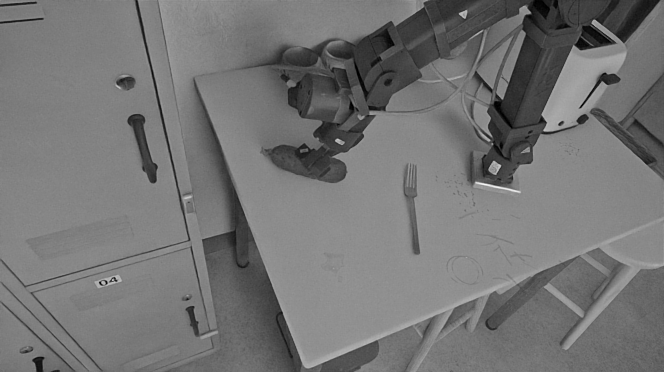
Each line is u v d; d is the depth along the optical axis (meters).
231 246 1.522
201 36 0.876
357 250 0.719
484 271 0.727
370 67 0.557
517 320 1.497
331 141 0.682
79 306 0.803
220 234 1.437
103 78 0.488
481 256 0.744
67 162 0.554
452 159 0.880
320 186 0.793
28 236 0.623
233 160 0.803
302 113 0.609
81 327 0.866
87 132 0.533
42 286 0.720
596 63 0.831
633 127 2.129
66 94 0.485
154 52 0.490
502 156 0.795
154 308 0.929
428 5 0.549
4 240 0.610
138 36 0.468
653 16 1.261
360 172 0.826
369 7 0.992
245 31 0.908
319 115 0.600
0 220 0.581
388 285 0.687
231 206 1.348
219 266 1.475
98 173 0.588
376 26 1.042
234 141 0.833
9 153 0.511
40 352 0.874
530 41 0.619
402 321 0.653
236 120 0.868
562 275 1.636
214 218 1.359
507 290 1.565
